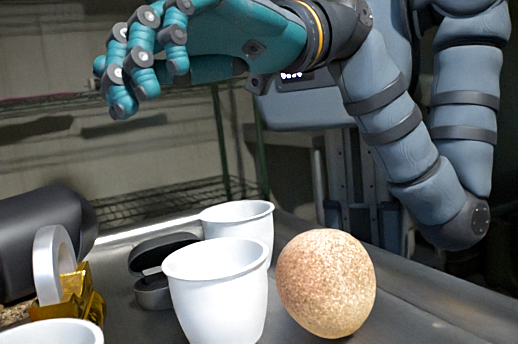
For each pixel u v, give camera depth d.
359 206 0.735
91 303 0.303
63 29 1.631
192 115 1.909
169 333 0.312
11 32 1.549
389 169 0.434
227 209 0.436
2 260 0.326
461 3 0.457
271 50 0.319
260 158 1.591
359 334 0.282
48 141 1.656
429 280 0.305
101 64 0.292
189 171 1.934
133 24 0.245
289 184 2.191
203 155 1.956
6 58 1.553
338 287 0.254
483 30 0.447
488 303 0.262
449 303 0.282
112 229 0.537
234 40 0.312
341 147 0.721
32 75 1.602
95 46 1.692
